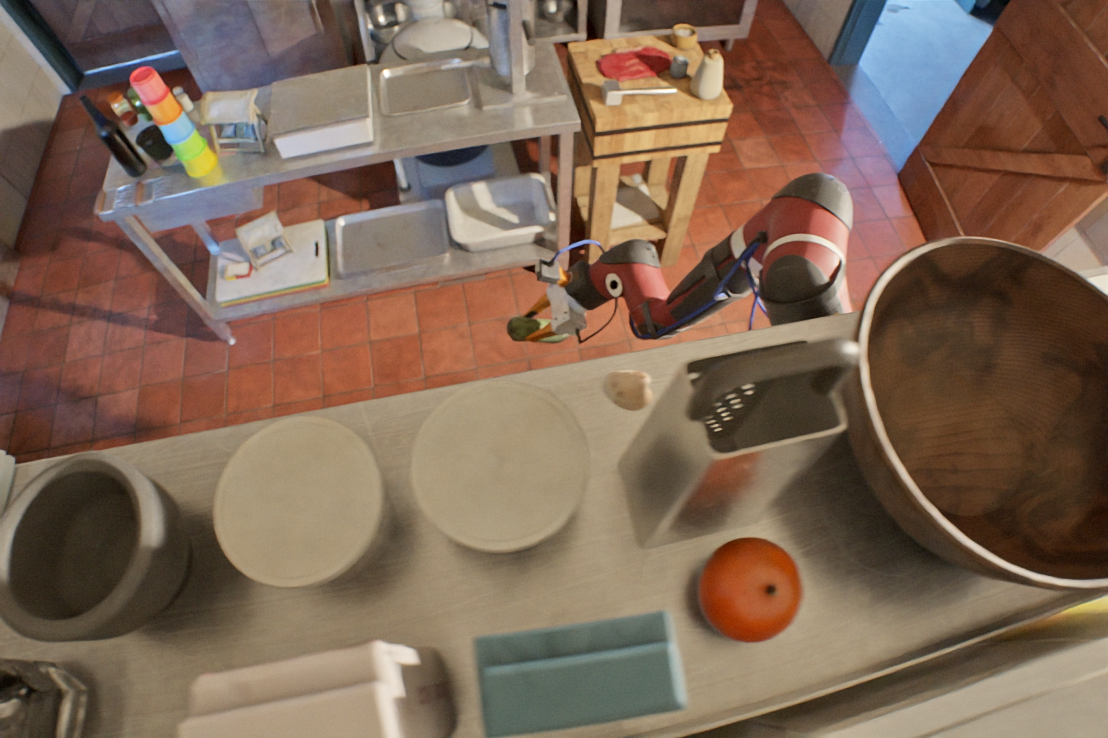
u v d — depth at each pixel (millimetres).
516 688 265
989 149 2191
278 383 2341
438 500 391
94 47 3141
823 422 319
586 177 2391
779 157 2894
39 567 376
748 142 2937
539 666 270
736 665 411
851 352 266
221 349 2409
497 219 2440
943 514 443
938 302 488
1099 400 439
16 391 2319
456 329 2449
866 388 384
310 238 2334
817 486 469
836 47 3142
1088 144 1726
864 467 408
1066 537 404
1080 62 1721
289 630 420
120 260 2625
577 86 1907
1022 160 2010
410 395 504
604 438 488
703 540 451
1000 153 2116
